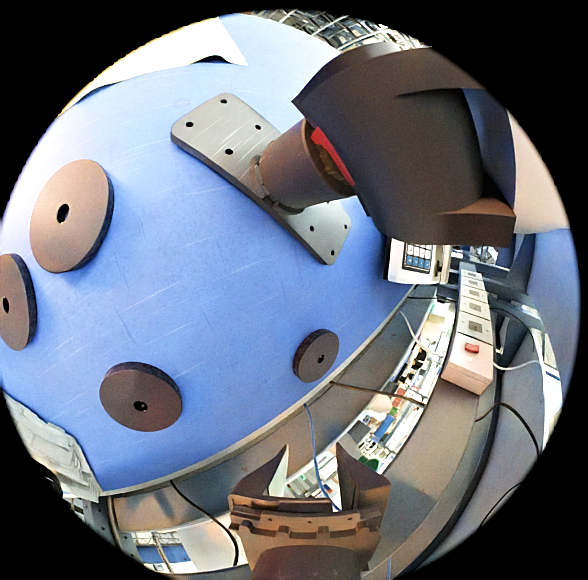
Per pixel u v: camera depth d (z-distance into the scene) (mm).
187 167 86
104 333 80
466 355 165
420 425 148
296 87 92
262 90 80
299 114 112
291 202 110
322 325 221
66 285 52
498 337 498
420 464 102
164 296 106
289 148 68
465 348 173
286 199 107
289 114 107
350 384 335
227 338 146
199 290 121
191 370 132
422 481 81
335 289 217
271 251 149
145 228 84
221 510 130
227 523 261
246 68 55
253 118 83
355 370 364
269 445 249
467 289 302
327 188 79
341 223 171
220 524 96
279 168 83
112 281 78
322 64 80
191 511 116
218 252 122
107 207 55
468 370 145
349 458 91
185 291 115
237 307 144
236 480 187
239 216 122
